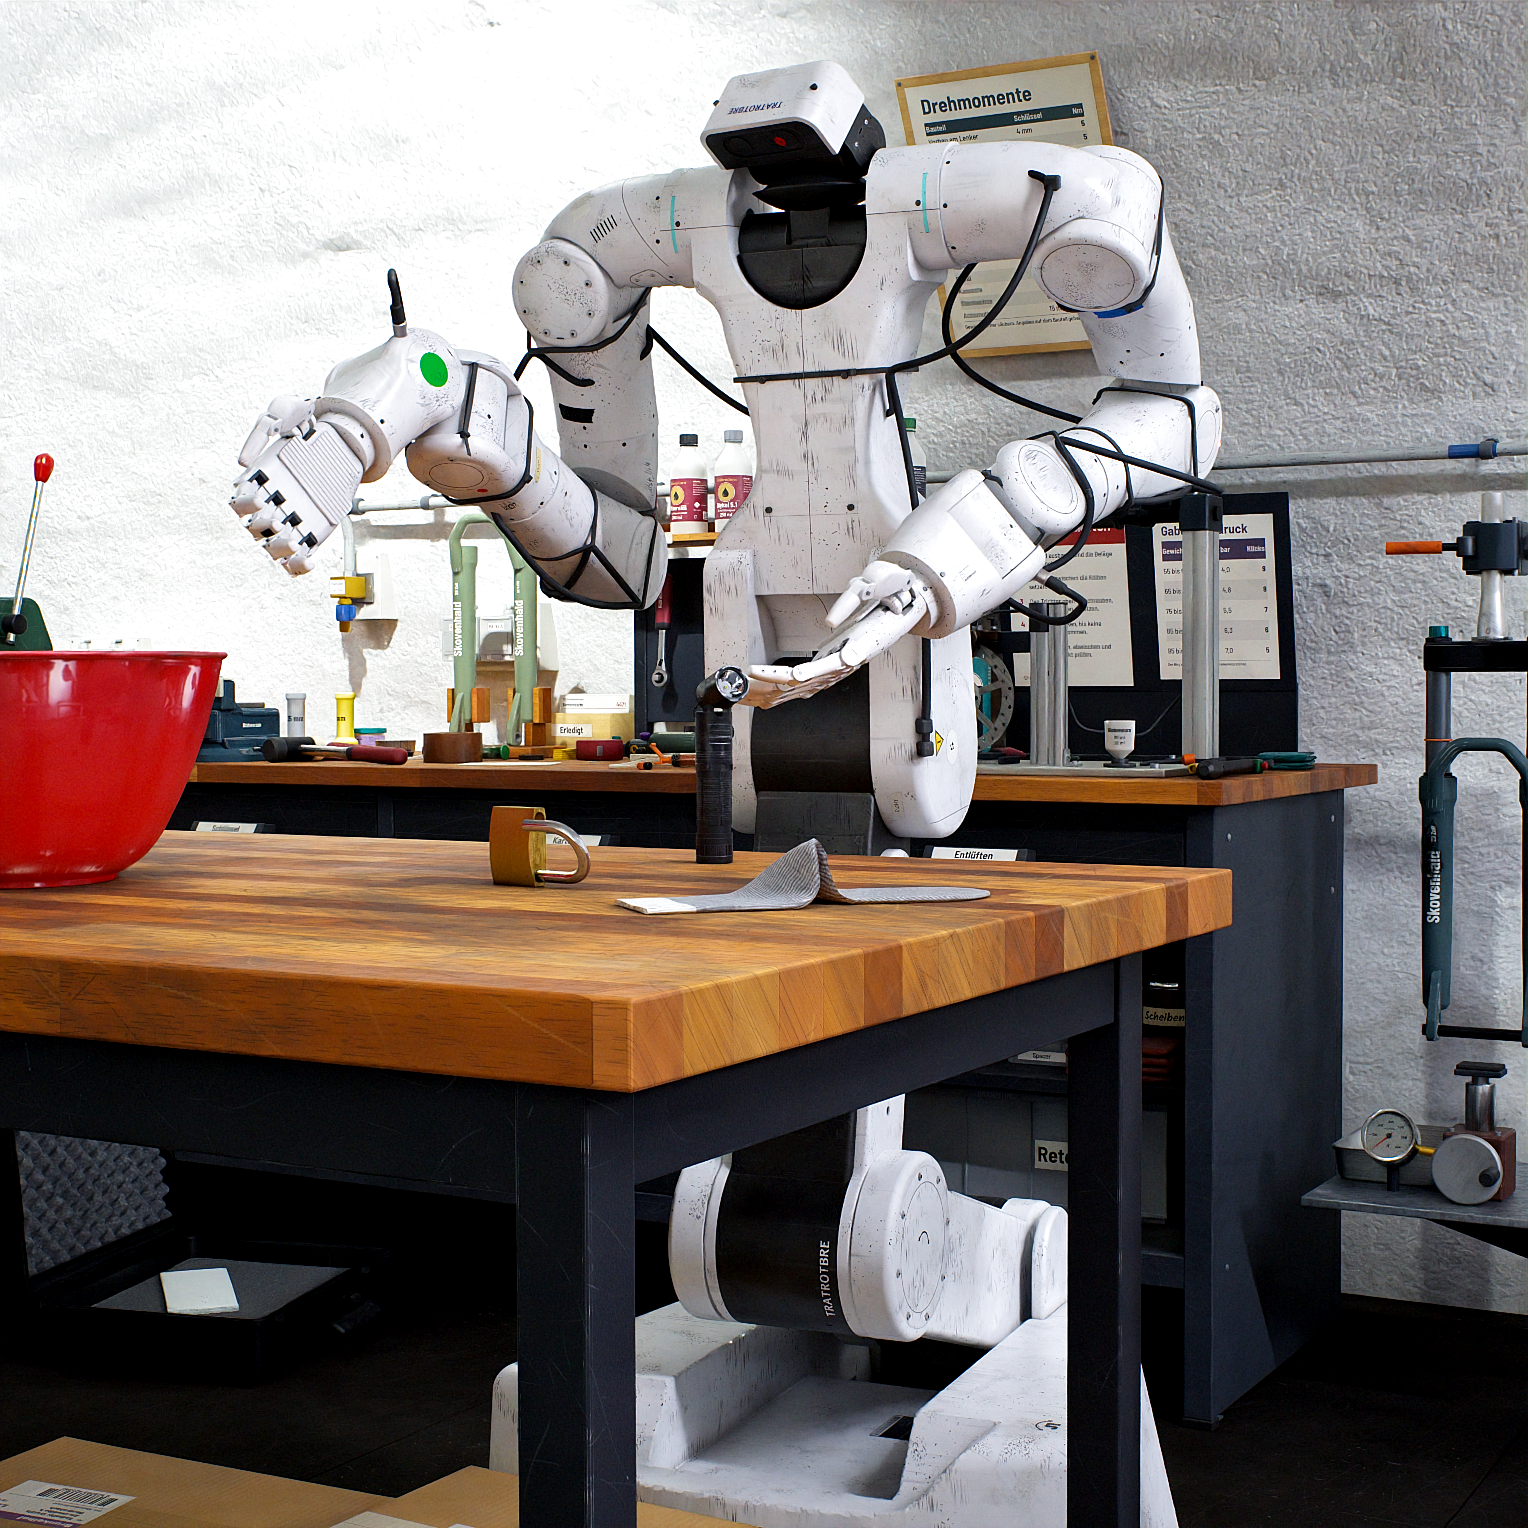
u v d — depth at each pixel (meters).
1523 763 3.047
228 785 3.884
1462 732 3.638
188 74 4.243
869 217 1.949
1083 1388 1.631
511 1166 1.079
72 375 4.799
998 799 3.176
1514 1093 3.634
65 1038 1.215
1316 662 3.741
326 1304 3.491
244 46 4.156
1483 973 3.653
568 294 2.078
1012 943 1.325
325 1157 1.132
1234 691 3.666
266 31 4.115
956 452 3.933
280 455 1.795
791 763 2.022
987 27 3.577
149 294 4.604
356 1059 1.063
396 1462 2.981
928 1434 1.928
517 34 3.928
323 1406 3.214
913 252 1.954
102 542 4.931
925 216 1.931
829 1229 1.943
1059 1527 1.854
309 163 4.252
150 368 4.693
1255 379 3.642
